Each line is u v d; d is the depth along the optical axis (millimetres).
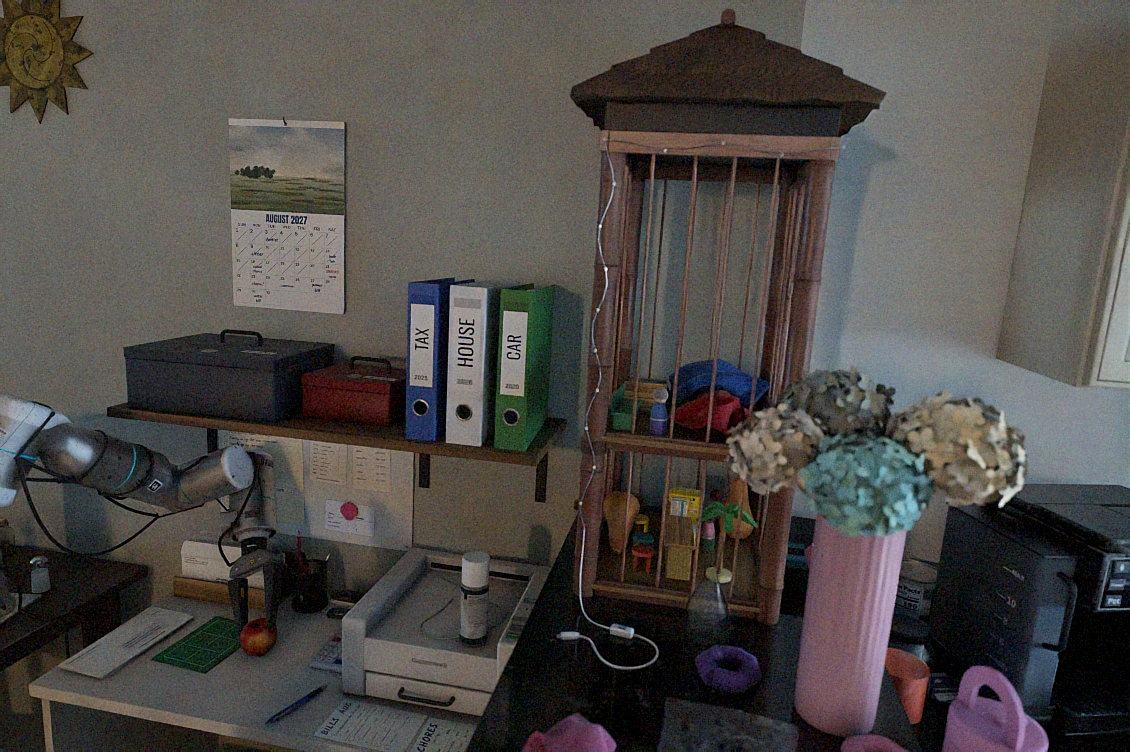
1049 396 1380
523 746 802
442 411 1375
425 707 1348
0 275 1792
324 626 1602
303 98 1563
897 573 823
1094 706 1128
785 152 978
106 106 1656
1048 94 1268
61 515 1885
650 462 1555
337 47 1529
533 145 1486
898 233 1382
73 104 1672
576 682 925
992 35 1295
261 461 1632
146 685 1363
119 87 1642
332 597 1629
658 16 1397
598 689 913
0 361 1837
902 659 1155
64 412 1827
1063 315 1145
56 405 1828
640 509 1431
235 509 1567
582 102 1035
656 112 1005
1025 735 757
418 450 1326
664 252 1472
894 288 1400
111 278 1733
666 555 1205
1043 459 1402
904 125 1348
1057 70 1242
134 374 1430
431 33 1486
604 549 1283
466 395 1312
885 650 849
